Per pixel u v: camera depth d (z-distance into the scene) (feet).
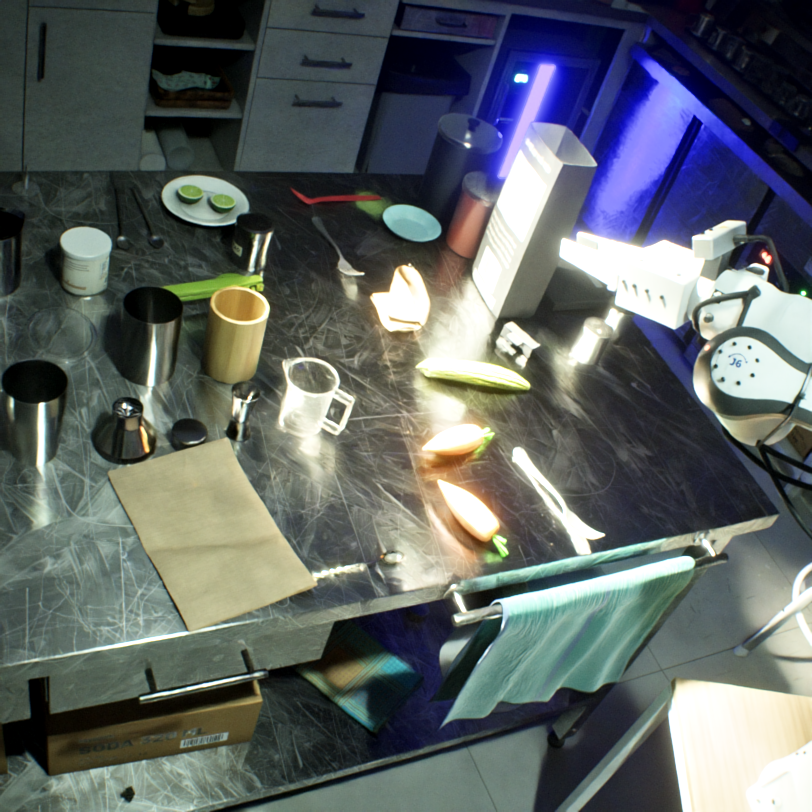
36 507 3.906
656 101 11.009
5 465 4.007
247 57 9.728
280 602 3.930
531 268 5.545
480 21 10.296
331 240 5.804
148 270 5.181
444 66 11.216
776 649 8.461
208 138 11.173
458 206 6.022
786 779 4.457
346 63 9.863
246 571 3.943
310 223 5.933
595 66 11.411
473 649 4.657
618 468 5.119
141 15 8.740
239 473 4.341
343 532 4.286
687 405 5.702
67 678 3.749
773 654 8.408
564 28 11.849
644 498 5.009
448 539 4.431
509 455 4.949
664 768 7.256
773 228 9.691
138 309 4.552
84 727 4.910
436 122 11.237
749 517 5.140
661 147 11.028
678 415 5.606
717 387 3.231
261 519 4.190
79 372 4.509
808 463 9.735
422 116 11.091
